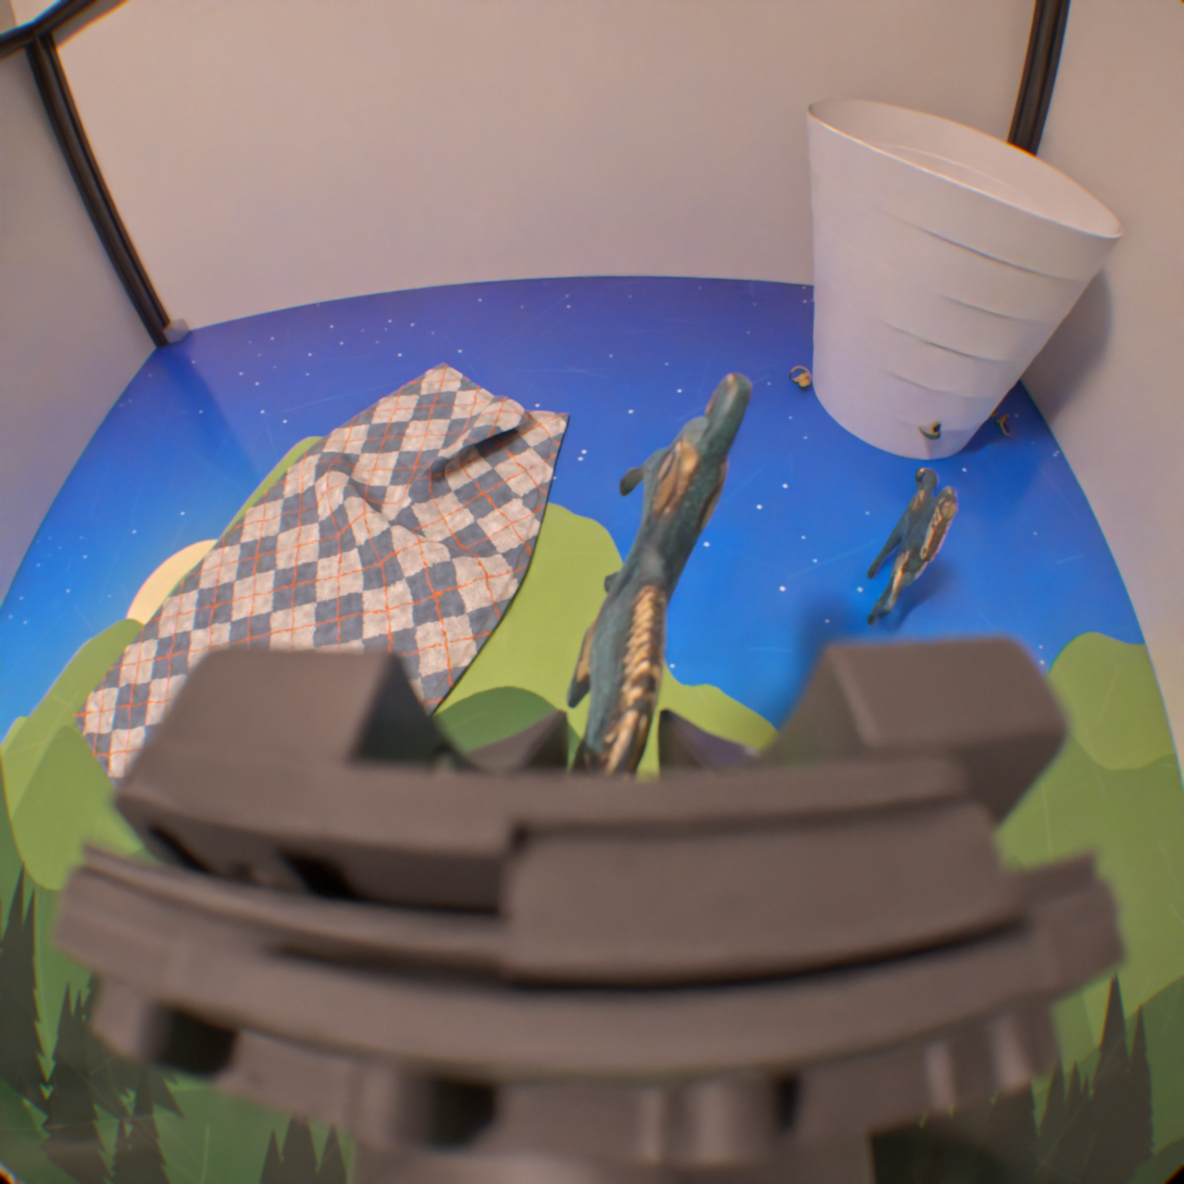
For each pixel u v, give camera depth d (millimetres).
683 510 165
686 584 451
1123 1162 148
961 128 392
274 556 482
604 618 175
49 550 520
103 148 461
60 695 416
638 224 640
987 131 451
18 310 447
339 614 446
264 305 728
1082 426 476
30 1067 217
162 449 590
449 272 703
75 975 278
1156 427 360
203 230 609
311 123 508
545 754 111
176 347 726
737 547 467
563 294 685
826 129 321
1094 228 321
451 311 681
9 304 429
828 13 382
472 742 392
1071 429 496
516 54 458
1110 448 433
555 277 710
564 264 693
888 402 466
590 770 123
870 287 389
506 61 465
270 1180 212
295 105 484
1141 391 374
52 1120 193
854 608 431
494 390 587
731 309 654
